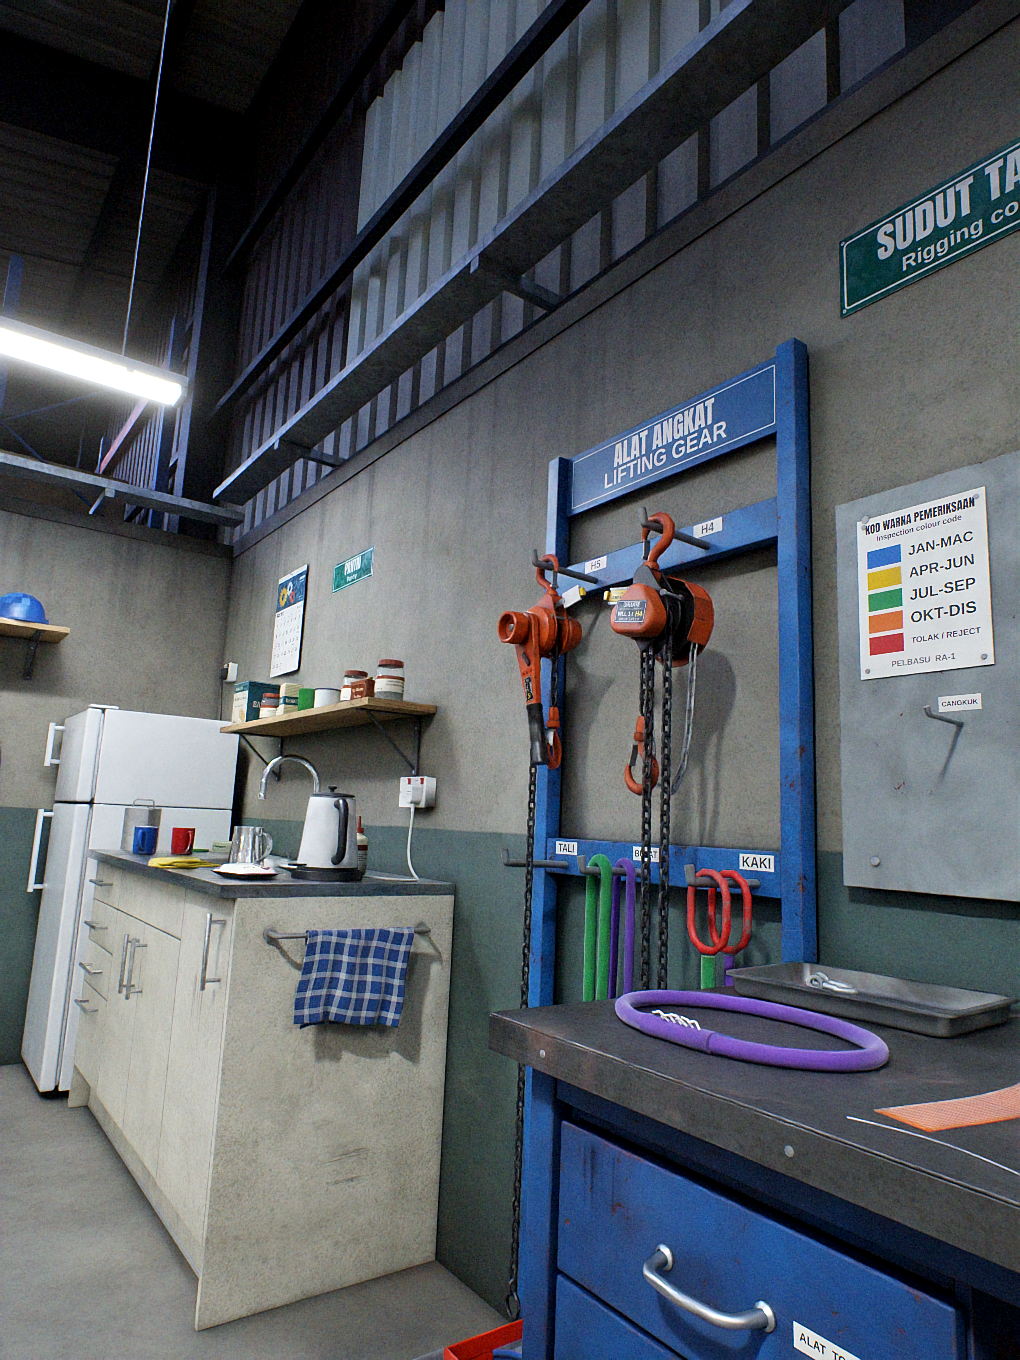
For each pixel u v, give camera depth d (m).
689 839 1.619
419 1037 2.140
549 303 2.485
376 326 3.830
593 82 2.672
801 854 1.361
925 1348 0.585
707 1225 0.742
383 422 3.627
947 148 1.373
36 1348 1.690
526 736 2.084
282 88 5.668
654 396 1.868
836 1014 1.021
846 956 1.329
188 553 4.169
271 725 2.995
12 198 6.860
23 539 3.751
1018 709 1.144
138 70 5.722
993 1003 0.989
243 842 2.248
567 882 1.889
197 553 4.195
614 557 1.832
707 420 1.693
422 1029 2.147
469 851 2.220
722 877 1.336
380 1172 2.040
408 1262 2.057
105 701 3.875
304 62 5.326
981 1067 0.818
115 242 7.545
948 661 1.228
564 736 1.965
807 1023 0.947
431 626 2.543
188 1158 1.949
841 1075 0.769
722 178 2.144
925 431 1.339
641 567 1.528
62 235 7.407
